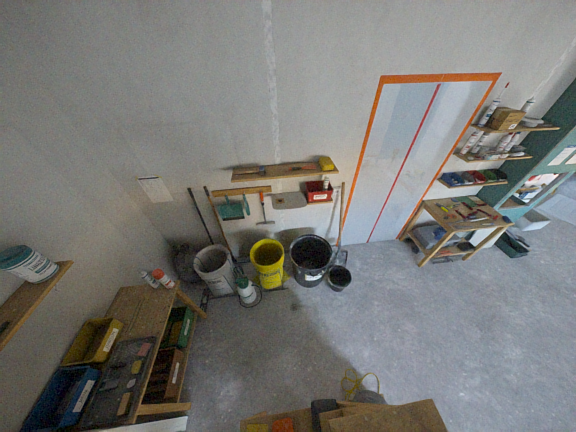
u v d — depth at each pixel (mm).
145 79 1144
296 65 1197
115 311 1360
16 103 967
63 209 1151
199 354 1816
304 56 1170
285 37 1095
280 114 1393
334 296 2215
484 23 1161
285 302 2175
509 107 1583
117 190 1579
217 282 1925
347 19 1074
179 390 1422
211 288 2022
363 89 1346
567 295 2145
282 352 1817
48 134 1106
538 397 1526
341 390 1603
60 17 920
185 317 1657
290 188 1896
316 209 2161
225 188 1792
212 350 1839
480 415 1465
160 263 2054
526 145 1821
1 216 875
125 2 919
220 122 1377
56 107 1163
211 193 1811
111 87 1147
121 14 945
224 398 1580
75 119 1237
